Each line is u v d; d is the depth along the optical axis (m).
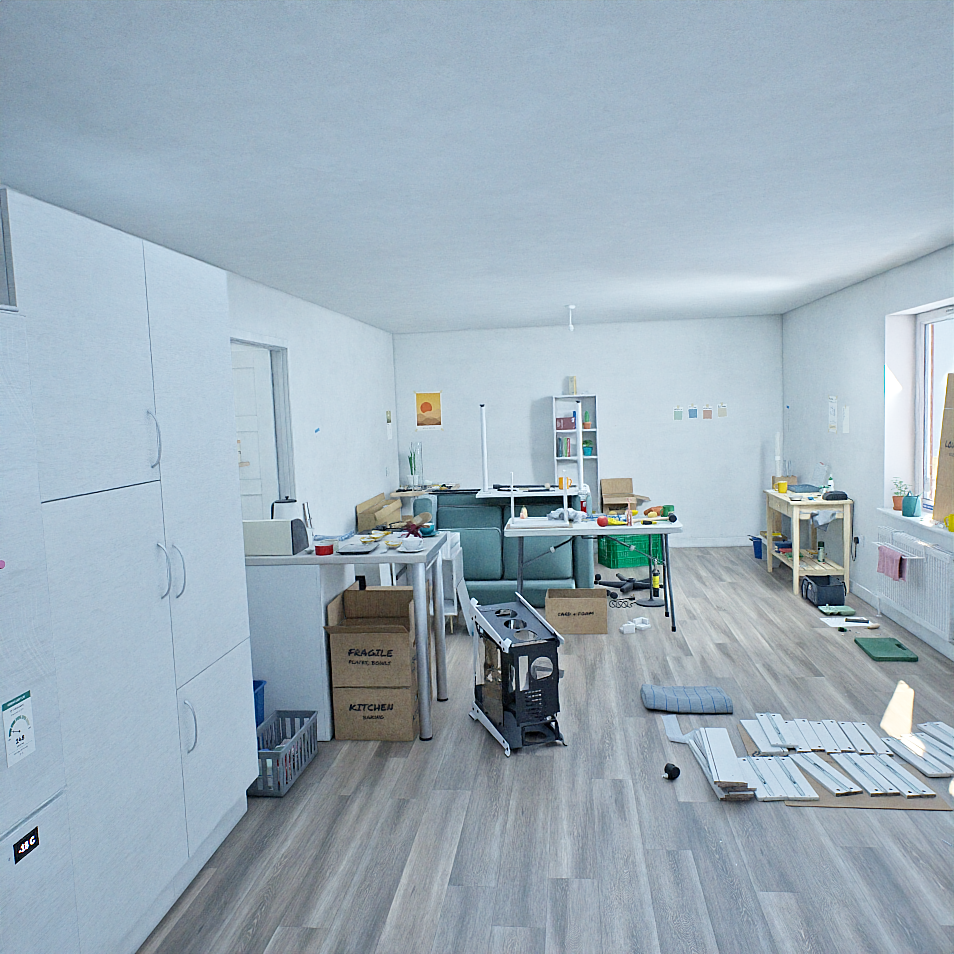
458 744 3.787
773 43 1.851
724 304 7.142
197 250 3.911
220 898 2.654
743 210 3.520
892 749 3.531
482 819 3.093
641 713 4.072
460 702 4.321
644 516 5.819
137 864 2.318
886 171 2.980
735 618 5.733
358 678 3.849
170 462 2.576
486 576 6.380
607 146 2.556
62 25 1.635
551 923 2.460
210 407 2.875
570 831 2.982
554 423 8.259
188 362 2.718
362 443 7.288
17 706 1.751
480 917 2.503
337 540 3.967
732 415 8.336
